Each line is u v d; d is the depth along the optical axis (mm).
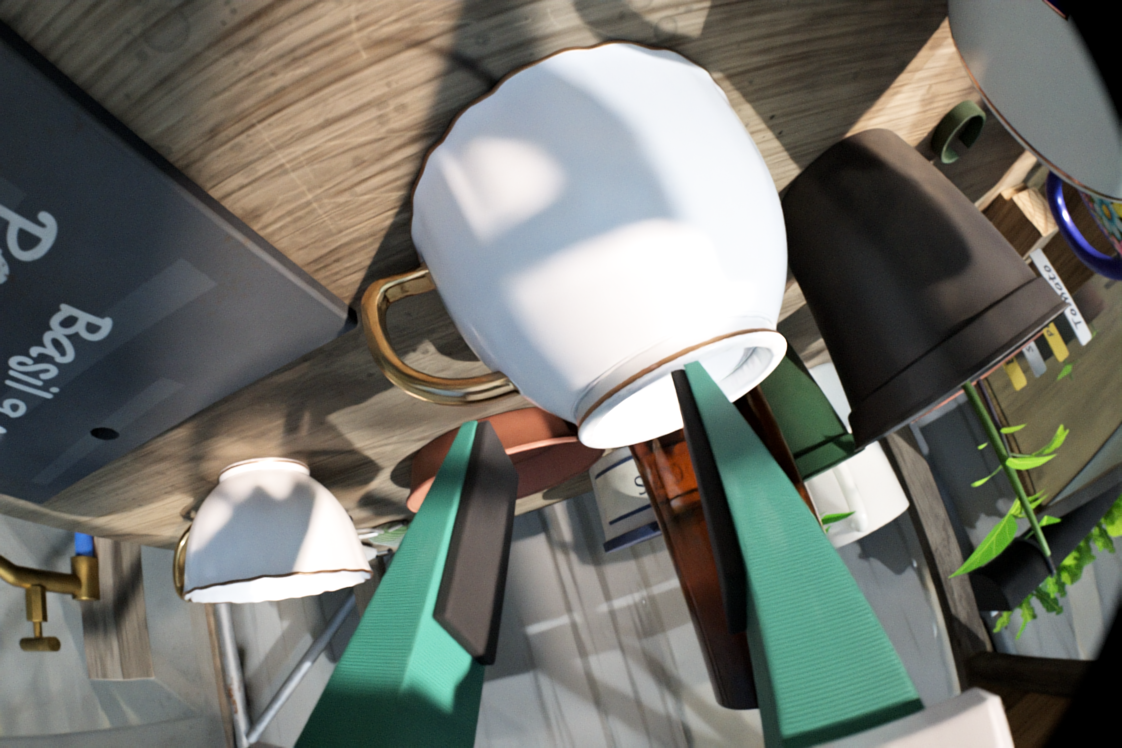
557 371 92
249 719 683
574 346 87
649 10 80
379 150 97
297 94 80
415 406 211
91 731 434
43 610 304
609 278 79
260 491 199
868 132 118
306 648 728
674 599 615
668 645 588
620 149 77
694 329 80
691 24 83
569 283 82
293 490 206
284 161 92
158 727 550
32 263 80
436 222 102
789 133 118
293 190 99
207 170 87
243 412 177
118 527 262
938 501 384
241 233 98
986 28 50
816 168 129
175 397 142
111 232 83
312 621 744
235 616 787
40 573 320
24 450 140
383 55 78
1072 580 292
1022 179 170
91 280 91
